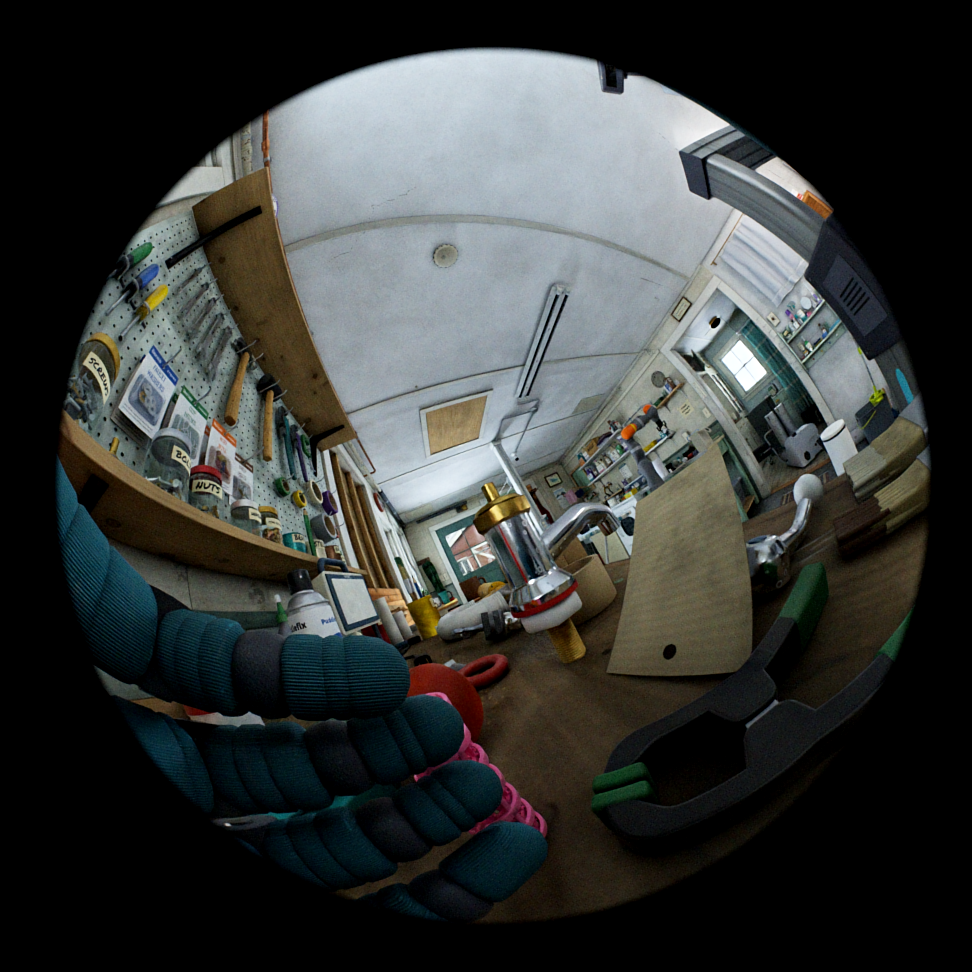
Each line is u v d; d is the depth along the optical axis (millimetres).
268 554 303
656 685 77
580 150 434
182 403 182
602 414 3781
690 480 135
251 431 462
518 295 1354
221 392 331
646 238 1064
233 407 333
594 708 86
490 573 4269
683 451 2672
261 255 271
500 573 4296
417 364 1542
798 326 759
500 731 98
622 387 3198
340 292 845
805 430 1252
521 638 256
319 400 823
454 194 621
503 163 506
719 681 53
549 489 5104
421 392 1795
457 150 400
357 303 950
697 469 132
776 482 1747
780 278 678
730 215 672
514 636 276
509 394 2382
